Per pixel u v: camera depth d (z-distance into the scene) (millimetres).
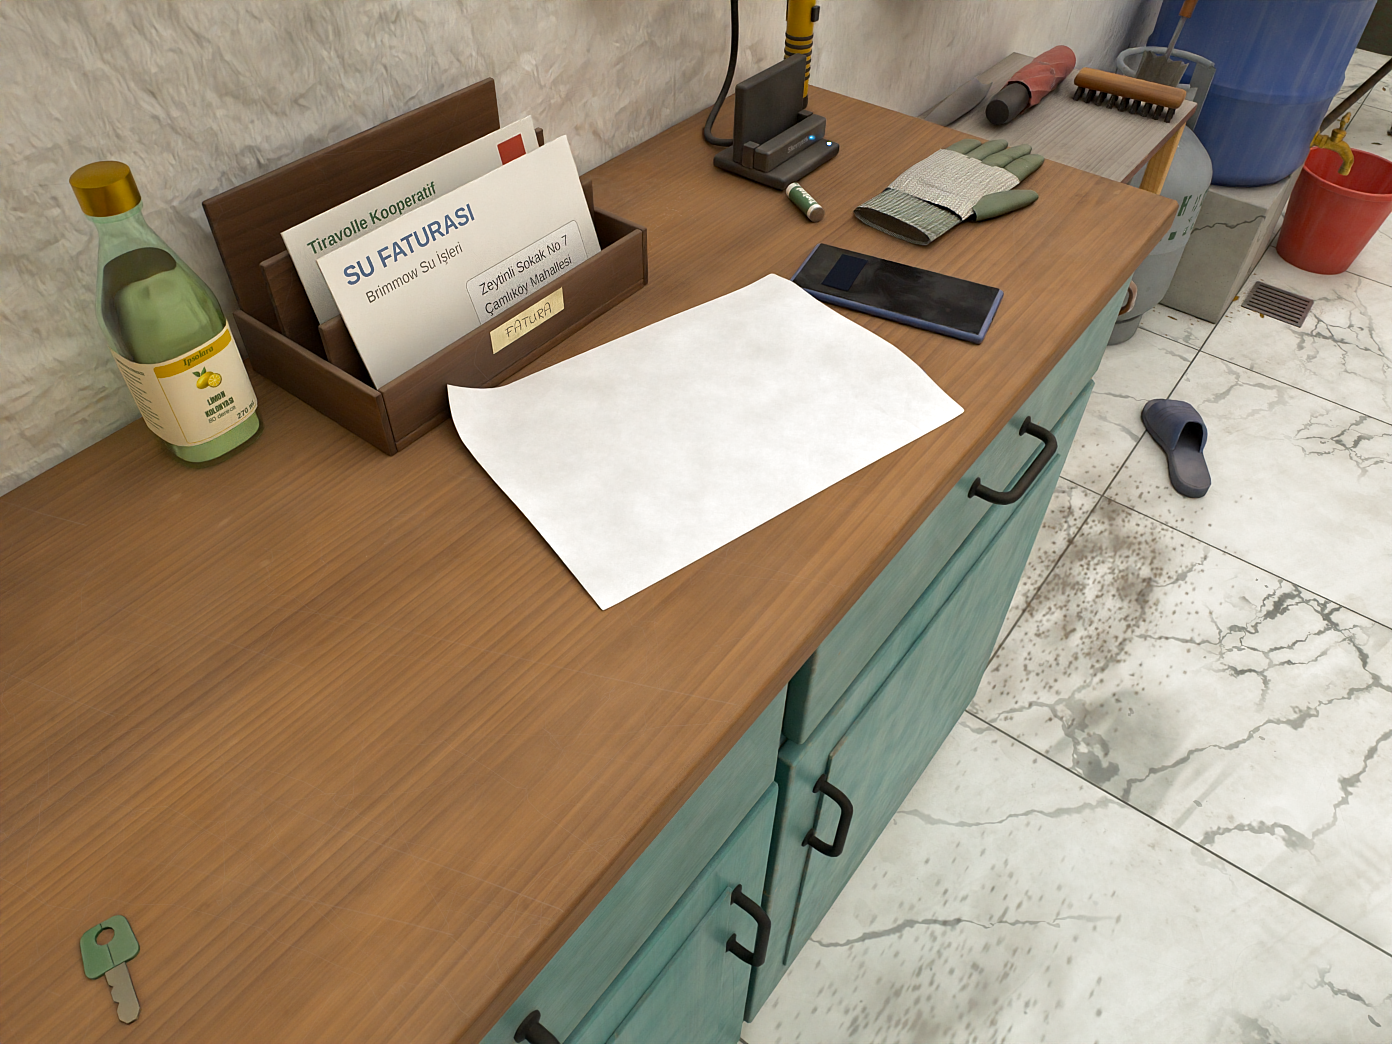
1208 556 1755
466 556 573
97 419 640
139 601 545
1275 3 1835
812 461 634
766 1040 1184
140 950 412
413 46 706
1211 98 1994
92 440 644
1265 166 2059
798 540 586
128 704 498
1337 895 1318
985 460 761
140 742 483
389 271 623
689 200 873
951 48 1442
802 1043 1182
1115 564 1738
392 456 632
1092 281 793
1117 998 1223
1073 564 1737
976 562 927
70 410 622
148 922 421
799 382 691
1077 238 840
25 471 616
